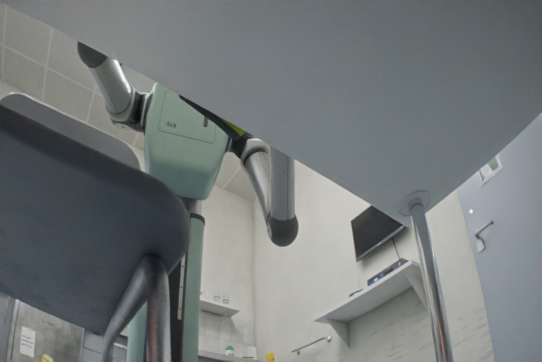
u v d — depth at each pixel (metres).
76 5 0.390
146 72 0.485
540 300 1.152
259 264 3.791
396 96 0.530
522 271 1.298
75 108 3.105
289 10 0.427
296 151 0.619
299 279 3.122
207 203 3.873
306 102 0.540
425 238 0.680
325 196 3.135
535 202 1.311
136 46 0.451
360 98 0.534
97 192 0.219
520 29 0.410
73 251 0.281
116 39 0.439
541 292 1.159
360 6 0.420
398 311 2.097
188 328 0.975
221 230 3.834
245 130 0.579
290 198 0.960
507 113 0.545
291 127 0.577
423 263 0.662
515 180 1.457
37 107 0.611
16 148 0.183
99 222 0.246
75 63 2.729
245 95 0.527
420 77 0.500
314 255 3.038
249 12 0.428
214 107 0.541
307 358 2.711
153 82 2.981
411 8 0.416
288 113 0.555
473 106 0.538
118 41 0.442
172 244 0.268
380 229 2.362
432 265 0.646
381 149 0.620
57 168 0.199
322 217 3.091
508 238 1.427
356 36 0.454
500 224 1.494
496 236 1.501
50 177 0.205
